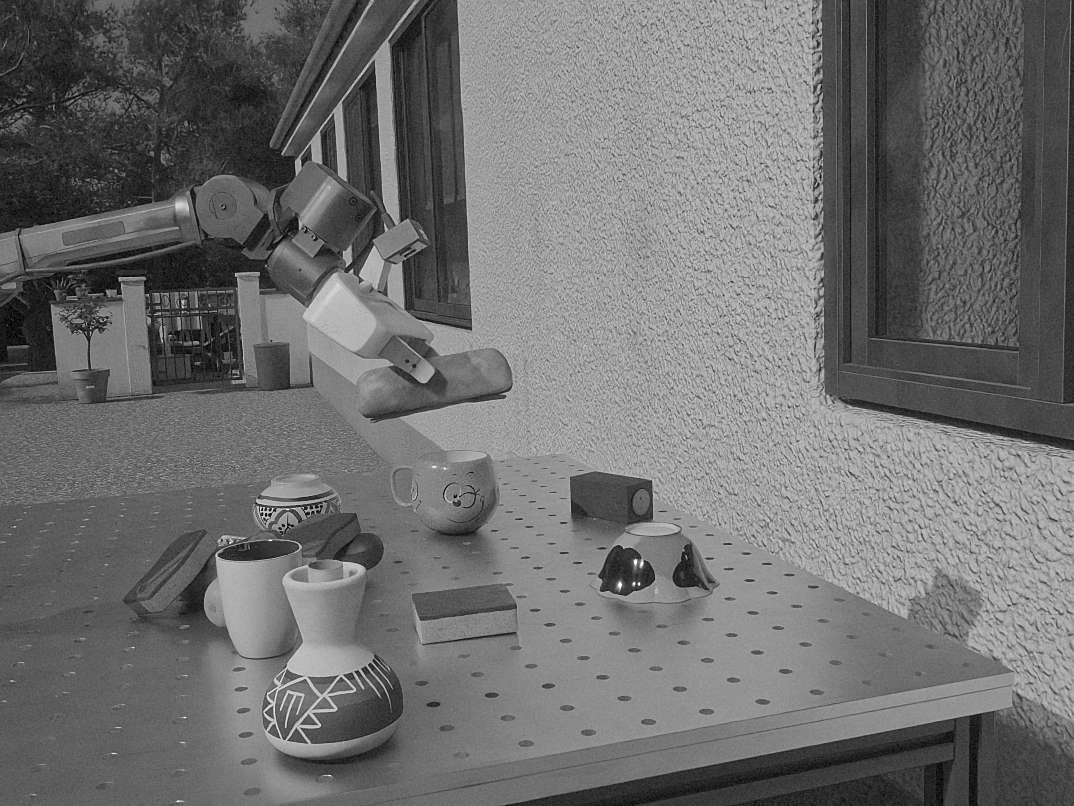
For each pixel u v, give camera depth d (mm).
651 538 1205
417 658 1036
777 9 1796
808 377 1788
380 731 825
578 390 2936
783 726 881
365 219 1018
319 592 813
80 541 1557
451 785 799
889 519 1597
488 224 3733
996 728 1406
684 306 2235
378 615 1170
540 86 3058
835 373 1739
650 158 2349
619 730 859
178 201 1010
